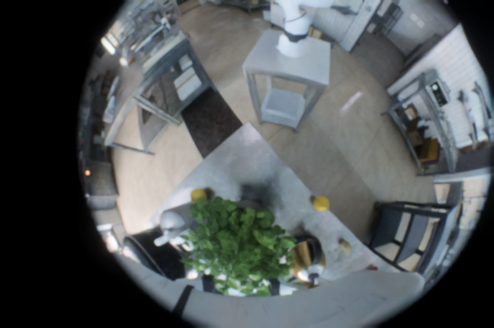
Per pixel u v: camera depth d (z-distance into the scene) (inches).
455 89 18.86
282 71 21.17
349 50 70.45
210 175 16.11
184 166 45.32
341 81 63.89
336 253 14.39
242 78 58.37
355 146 55.13
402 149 58.24
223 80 57.32
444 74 22.20
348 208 47.72
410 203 38.48
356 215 47.00
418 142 46.21
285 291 1.99
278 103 45.67
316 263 9.24
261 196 16.22
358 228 45.23
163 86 45.50
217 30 69.57
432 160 39.64
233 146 17.51
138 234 6.16
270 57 21.89
